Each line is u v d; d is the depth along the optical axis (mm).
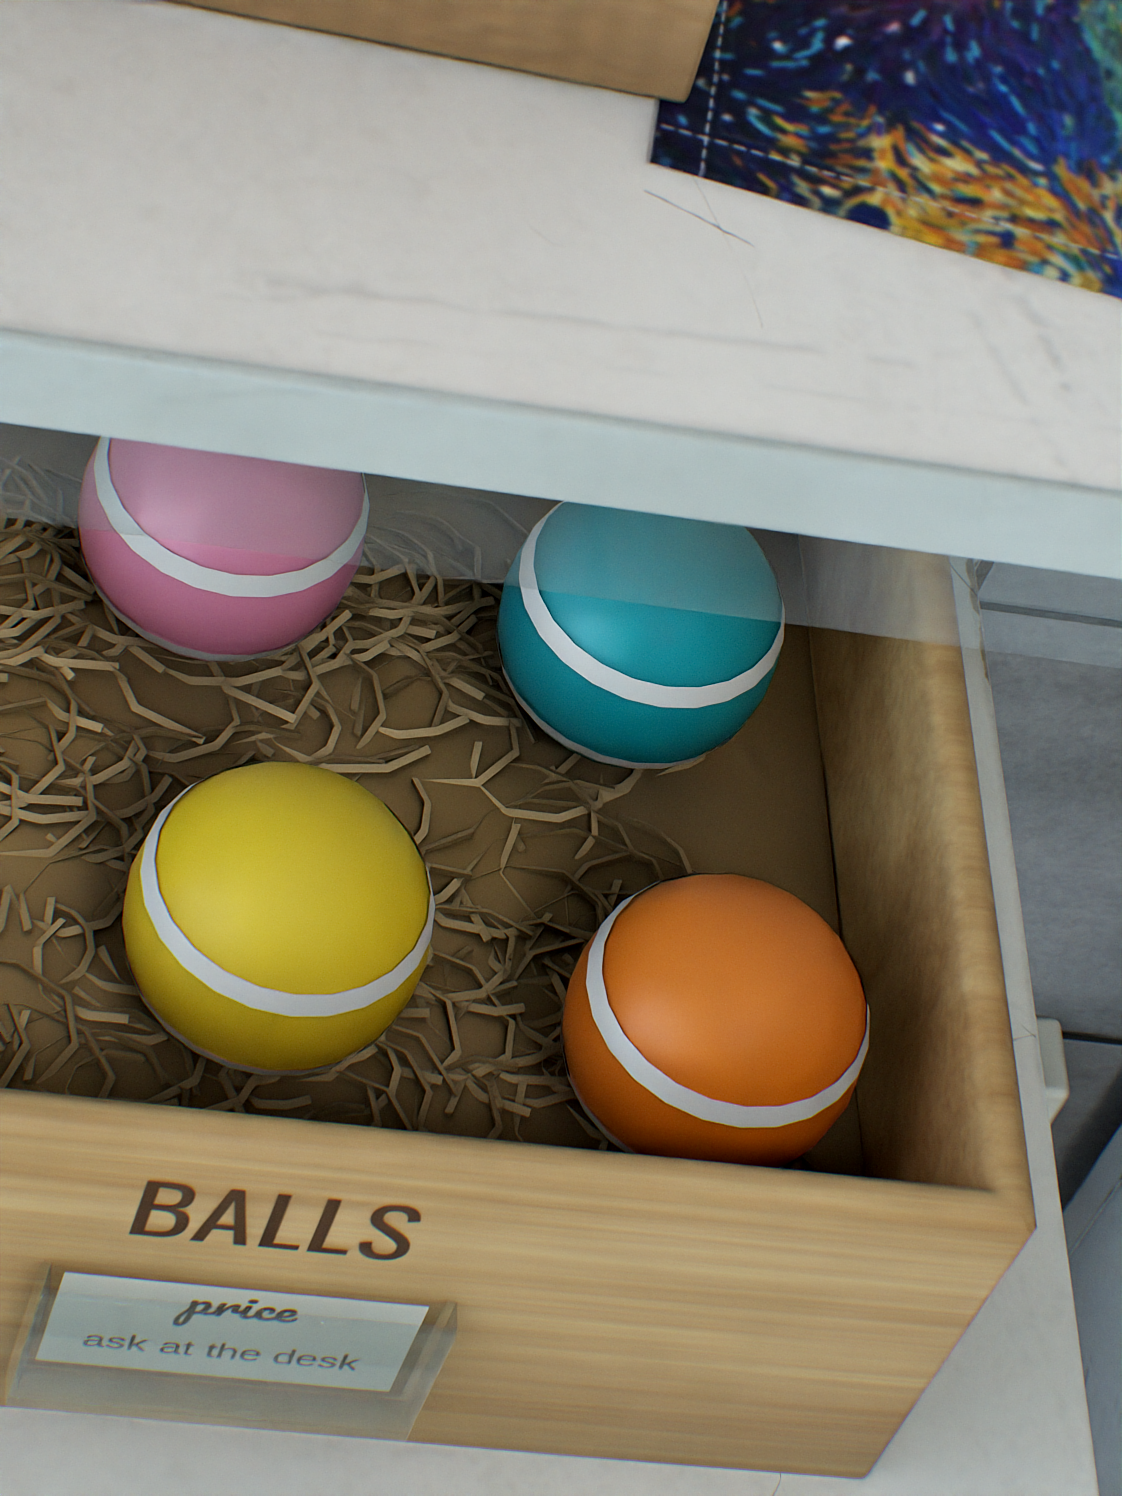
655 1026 836
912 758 904
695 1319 840
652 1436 879
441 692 945
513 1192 797
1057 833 1228
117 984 873
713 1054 834
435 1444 877
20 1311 824
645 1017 838
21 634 924
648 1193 802
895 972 897
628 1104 844
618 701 901
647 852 934
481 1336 841
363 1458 872
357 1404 861
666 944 842
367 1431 871
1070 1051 1322
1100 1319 1315
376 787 925
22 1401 853
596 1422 873
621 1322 840
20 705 909
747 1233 814
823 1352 854
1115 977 1290
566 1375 856
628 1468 888
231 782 840
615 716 904
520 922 912
